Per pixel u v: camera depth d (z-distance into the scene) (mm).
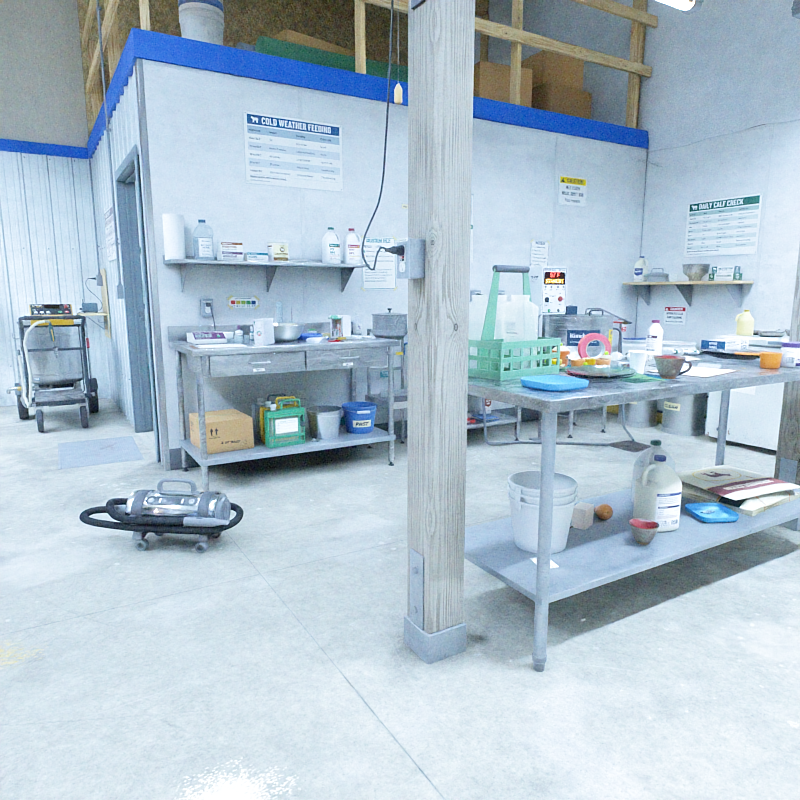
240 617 2316
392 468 4273
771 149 5120
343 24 7806
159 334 4050
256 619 2302
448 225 1815
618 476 4093
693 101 5620
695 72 5567
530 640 2165
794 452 3141
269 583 2587
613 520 2590
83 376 5673
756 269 5311
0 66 6109
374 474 4133
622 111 6281
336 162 4489
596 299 6074
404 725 1740
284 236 4380
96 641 2157
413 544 2048
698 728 1729
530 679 1947
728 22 5302
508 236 5401
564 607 2392
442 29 1708
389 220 4786
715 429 4986
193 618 2309
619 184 5997
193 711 1797
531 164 5410
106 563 2776
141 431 5356
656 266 6154
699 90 5561
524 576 2079
